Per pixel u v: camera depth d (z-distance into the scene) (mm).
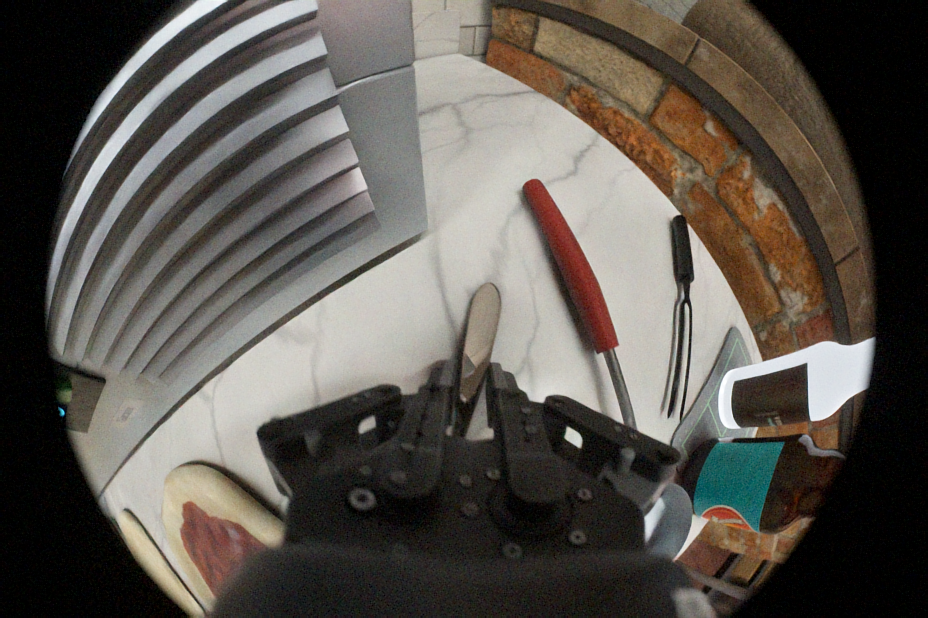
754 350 164
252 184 60
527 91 282
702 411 140
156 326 61
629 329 166
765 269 172
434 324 161
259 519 91
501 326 163
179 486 79
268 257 93
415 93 74
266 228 81
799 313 122
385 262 175
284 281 109
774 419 73
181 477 83
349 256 135
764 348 196
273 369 144
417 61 318
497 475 53
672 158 240
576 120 261
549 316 167
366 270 172
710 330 169
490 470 55
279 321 155
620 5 118
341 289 166
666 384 152
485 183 205
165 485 72
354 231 118
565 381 152
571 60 258
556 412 86
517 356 157
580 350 160
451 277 173
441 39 298
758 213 150
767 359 191
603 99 274
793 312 133
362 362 151
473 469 56
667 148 239
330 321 158
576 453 83
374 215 119
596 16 158
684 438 133
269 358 146
